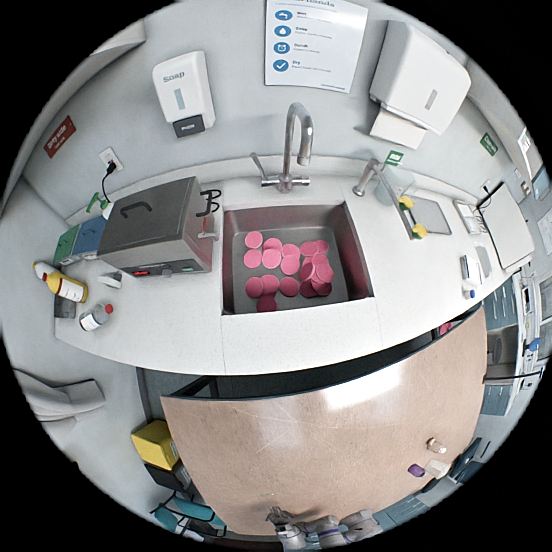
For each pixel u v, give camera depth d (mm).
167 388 1041
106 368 663
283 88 304
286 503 252
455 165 470
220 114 359
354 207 577
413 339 1245
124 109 214
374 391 488
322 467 361
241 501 247
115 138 287
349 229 596
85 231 379
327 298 652
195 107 259
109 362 715
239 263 688
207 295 453
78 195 389
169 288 453
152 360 375
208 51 157
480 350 497
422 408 432
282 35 137
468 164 425
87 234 406
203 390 1073
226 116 370
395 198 404
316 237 741
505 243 479
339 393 491
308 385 1128
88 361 522
